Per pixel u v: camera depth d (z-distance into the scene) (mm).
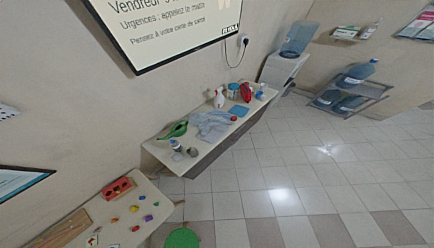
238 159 1691
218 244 1206
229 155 1729
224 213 1347
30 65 402
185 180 1558
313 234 1223
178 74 826
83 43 448
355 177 1508
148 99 796
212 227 1282
